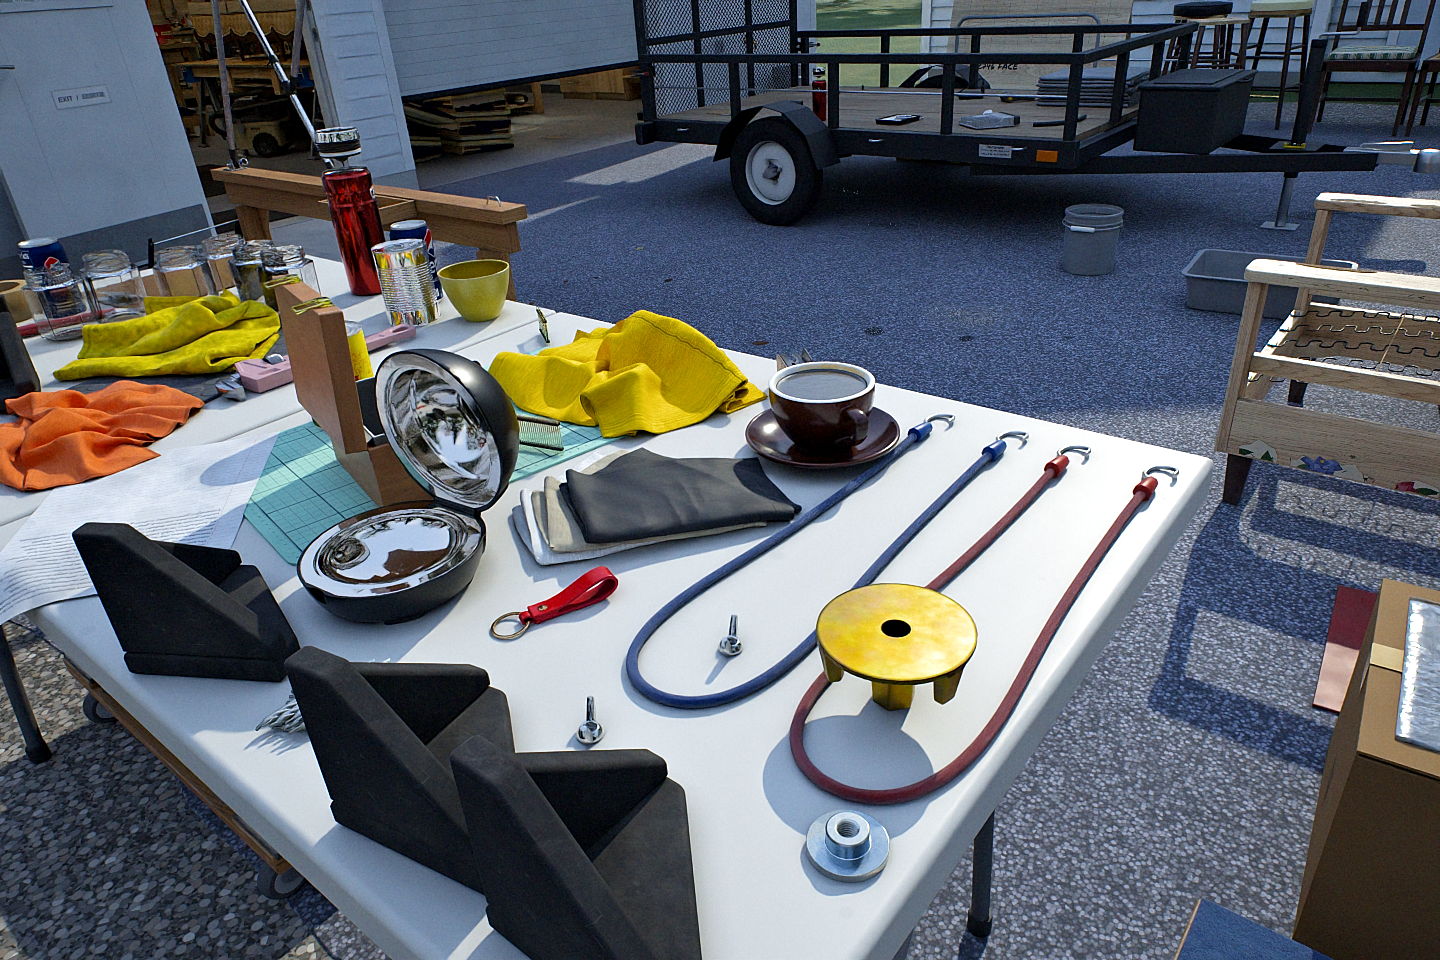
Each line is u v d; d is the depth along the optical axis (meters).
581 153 7.259
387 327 1.375
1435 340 2.441
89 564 0.645
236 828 1.370
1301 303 2.545
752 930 0.478
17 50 4.234
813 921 0.480
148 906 1.406
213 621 0.652
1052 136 4.048
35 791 1.628
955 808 0.539
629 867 0.492
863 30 5.902
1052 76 4.793
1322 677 1.674
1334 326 2.571
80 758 1.694
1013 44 7.202
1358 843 1.131
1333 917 1.192
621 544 0.790
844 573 0.752
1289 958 1.084
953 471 0.890
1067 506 0.822
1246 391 2.151
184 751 0.641
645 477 0.861
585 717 0.623
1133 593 0.744
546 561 0.781
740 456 0.944
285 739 0.622
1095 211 3.875
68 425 1.035
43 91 4.351
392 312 1.360
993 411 1.001
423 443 0.827
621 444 0.984
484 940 0.482
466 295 1.331
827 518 0.828
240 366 1.193
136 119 4.727
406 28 6.026
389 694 0.545
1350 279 1.860
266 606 0.724
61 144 4.455
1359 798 1.107
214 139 9.353
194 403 1.138
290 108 8.159
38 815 1.579
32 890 1.444
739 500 0.824
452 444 0.833
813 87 4.771
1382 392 1.953
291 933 1.350
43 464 1.010
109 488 0.964
